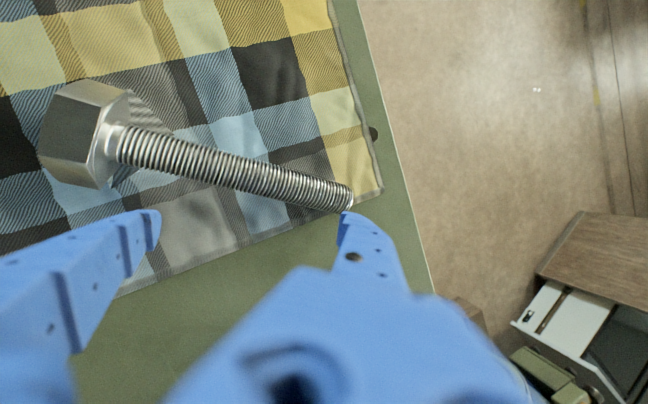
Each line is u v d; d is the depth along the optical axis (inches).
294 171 5.68
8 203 4.78
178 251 5.60
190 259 5.67
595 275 49.56
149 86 5.25
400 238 7.08
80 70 4.93
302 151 6.17
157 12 5.20
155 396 5.69
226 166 4.87
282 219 6.15
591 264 51.24
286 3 5.85
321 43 6.12
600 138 60.72
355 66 6.41
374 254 2.22
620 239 50.82
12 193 4.78
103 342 5.36
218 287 5.89
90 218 5.13
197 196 5.62
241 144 5.79
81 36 4.90
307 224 6.35
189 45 5.39
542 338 49.46
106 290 2.21
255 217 5.98
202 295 5.81
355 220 3.01
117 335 5.42
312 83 6.13
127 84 5.14
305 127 6.15
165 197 5.46
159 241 5.48
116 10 5.02
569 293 51.51
